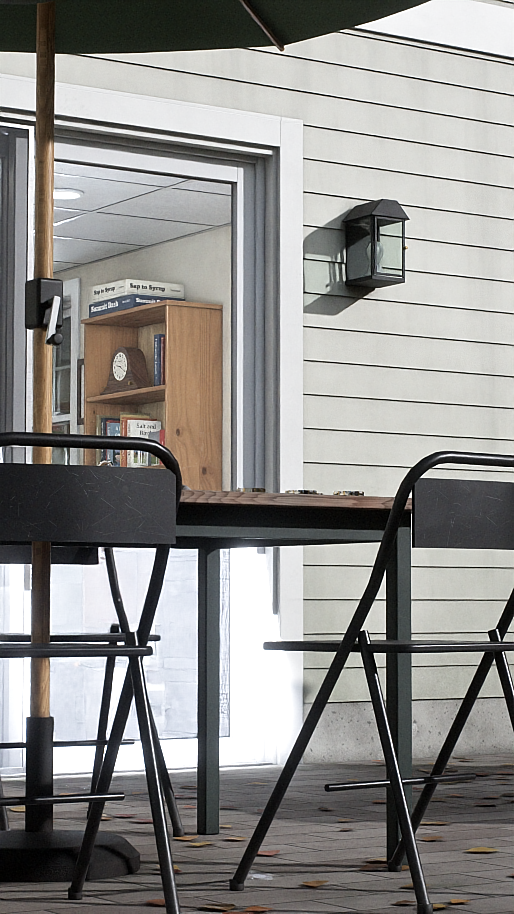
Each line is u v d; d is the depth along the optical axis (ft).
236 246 22.839
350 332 23.335
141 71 22.029
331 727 22.883
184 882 12.922
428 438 23.853
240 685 22.515
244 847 14.796
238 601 22.564
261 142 22.750
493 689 24.144
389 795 13.703
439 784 20.011
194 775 21.052
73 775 21.027
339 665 12.035
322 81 23.313
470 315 24.299
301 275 22.938
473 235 24.382
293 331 22.835
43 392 13.719
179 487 11.114
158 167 22.330
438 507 11.827
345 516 13.576
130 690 11.555
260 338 22.868
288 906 11.895
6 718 21.017
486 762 22.813
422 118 24.079
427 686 23.622
